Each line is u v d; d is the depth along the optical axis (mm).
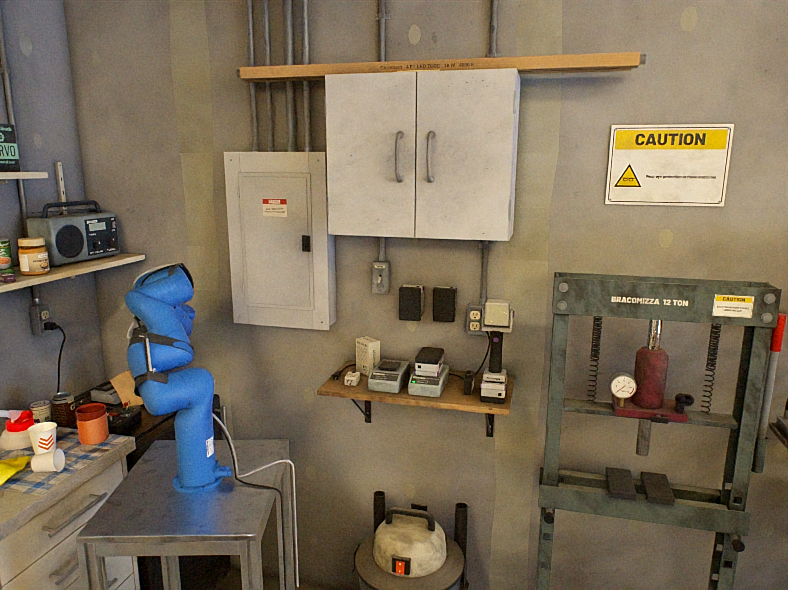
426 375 1861
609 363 1945
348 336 2161
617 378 1586
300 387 2257
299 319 2086
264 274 2076
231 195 2049
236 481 1556
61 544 1578
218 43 2044
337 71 1755
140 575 1949
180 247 2257
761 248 1760
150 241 2284
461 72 1630
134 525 1365
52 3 2110
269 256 2057
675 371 1898
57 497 1505
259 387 2303
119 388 2177
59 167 2165
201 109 2113
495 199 1680
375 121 1718
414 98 1676
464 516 2049
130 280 2346
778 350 1516
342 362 2189
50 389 2204
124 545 1331
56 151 2166
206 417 1495
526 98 1833
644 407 1605
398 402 1836
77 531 1631
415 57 1890
